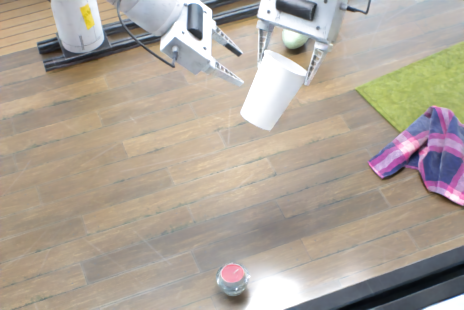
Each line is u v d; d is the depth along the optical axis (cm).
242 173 156.3
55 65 178.1
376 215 148.3
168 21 122.2
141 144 162.4
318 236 145.6
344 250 143.4
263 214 149.4
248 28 185.8
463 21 184.7
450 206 149.1
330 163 157.2
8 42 312.7
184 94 171.8
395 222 147.1
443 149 154.2
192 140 162.7
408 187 152.5
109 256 144.3
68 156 161.0
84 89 173.9
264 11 133.8
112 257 144.1
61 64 178.4
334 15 128.1
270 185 154.0
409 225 146.5
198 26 124.0
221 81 174.1
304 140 161.6
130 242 146.2
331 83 172.4
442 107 165.8
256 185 154.2
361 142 160.7
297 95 170.3
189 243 145.6
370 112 166.2
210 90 172.3
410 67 174.3
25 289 140.3
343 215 148.6
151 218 149.7
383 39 181.5
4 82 176.4
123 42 180.7
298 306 59.6
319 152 159.3
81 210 151.6
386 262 141.3
